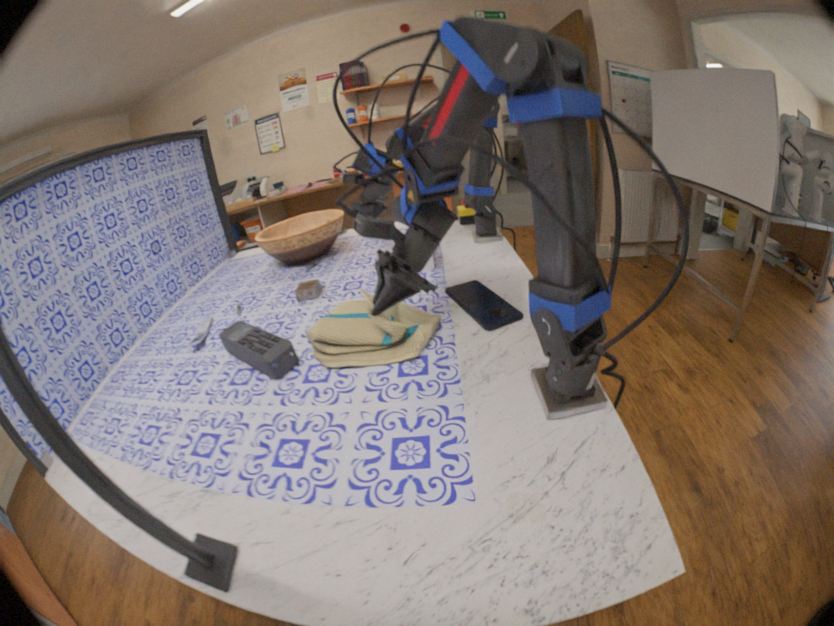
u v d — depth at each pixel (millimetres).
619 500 235
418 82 298
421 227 470
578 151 234
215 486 288
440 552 227
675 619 353
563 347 298
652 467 850
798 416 684
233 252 1153
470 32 214
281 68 2193
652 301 1736
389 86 2327
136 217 633
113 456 300
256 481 300
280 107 2418
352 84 2211
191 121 2331
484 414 366
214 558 197
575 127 224
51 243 323
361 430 364
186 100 2181
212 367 503
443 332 522
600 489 252
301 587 194
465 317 553
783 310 1335
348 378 450
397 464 318
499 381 410
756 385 956
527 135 247
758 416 818
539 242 293
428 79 2226
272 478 305
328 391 429
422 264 477
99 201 474
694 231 2060
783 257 1954
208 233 1014
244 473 309
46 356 304
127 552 571
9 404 159
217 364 510
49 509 492
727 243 2473
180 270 854
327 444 348
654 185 1798
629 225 2127
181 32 1175
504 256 767
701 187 1317
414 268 470
